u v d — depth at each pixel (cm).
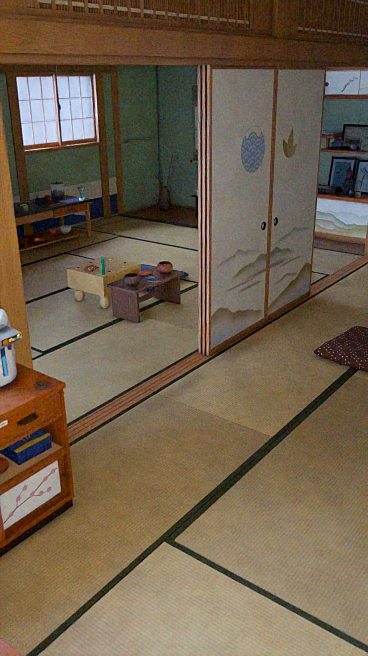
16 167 705.1
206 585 232.4
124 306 485.1
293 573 237.3
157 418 347.0
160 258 653.1
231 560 244.2
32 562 244.6
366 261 632.2
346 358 402.4
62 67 721.1
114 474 298.5
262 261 453.9
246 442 323.0
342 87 669.8
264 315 476.4
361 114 700.6
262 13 383.4
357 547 249.9
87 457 312.2
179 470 300.8
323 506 274.1
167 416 348.9
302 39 424.9
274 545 251.7
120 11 291.7
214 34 339.1
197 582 233.8
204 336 419.6
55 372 403.1
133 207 882.7
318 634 211.1
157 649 206.5
